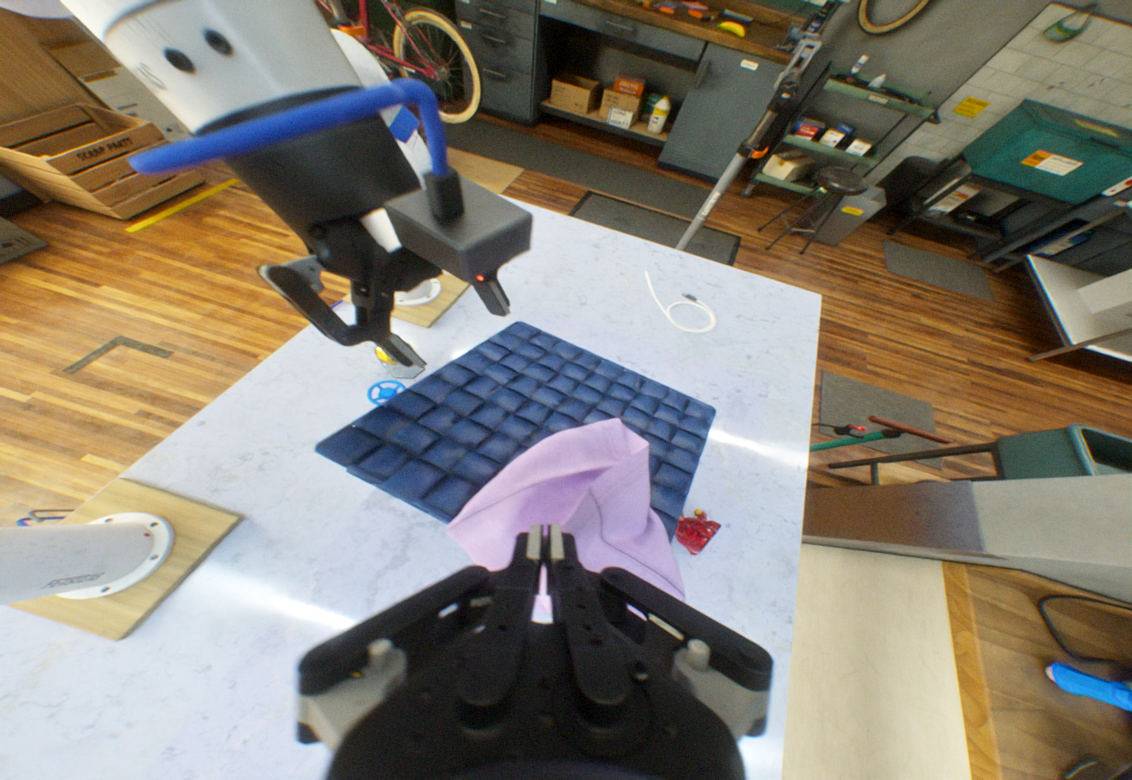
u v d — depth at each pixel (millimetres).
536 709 74
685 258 930
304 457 533
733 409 697
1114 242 2498
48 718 364
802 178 2765
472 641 92
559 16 2140
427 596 110
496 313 277
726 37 2005
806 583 820
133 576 415
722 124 2411
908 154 2705
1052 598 535
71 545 354
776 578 546
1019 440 1008
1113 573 404
